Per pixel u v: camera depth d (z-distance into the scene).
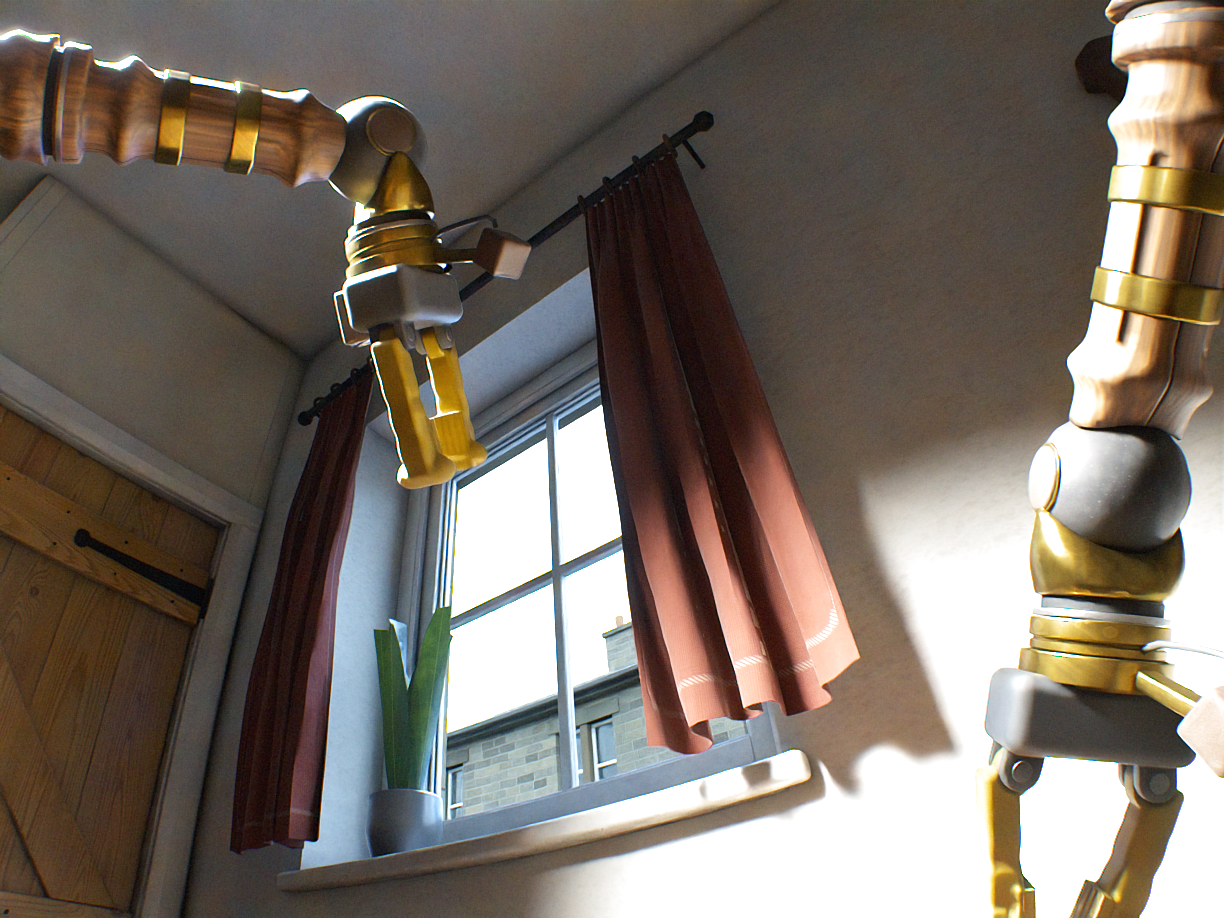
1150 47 0.227
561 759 1.013
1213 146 0.224
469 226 1.850
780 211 1.084
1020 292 0.742
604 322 1.046
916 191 0.922
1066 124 0.810
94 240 1.640
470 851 0.775
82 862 1.010
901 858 0.531
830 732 0.633
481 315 1.536
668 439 0.848
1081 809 0.465
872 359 0.830
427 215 0.463
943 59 1.027
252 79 1.506
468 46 1.511
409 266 0.433
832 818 0.587
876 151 1.016
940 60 1.030
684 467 0.810
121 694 1.244
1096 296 0.277
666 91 1.568
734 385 0.830
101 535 1.347
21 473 1.250
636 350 1.017
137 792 1.171
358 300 0.432
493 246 0.423
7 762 0.993
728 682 0.671
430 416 1.614
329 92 1.553
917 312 0.822
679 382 0.890
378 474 1.577
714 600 0.736
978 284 0.784
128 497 1.461
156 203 1.698
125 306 1.647
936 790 0.545
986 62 0.961
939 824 0.528
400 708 1.047
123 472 1.470
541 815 0.966
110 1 1.324
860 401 0.810
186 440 1.640
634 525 0.853
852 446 0.786
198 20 1.389
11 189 1.602
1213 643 0.462
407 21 1.456
